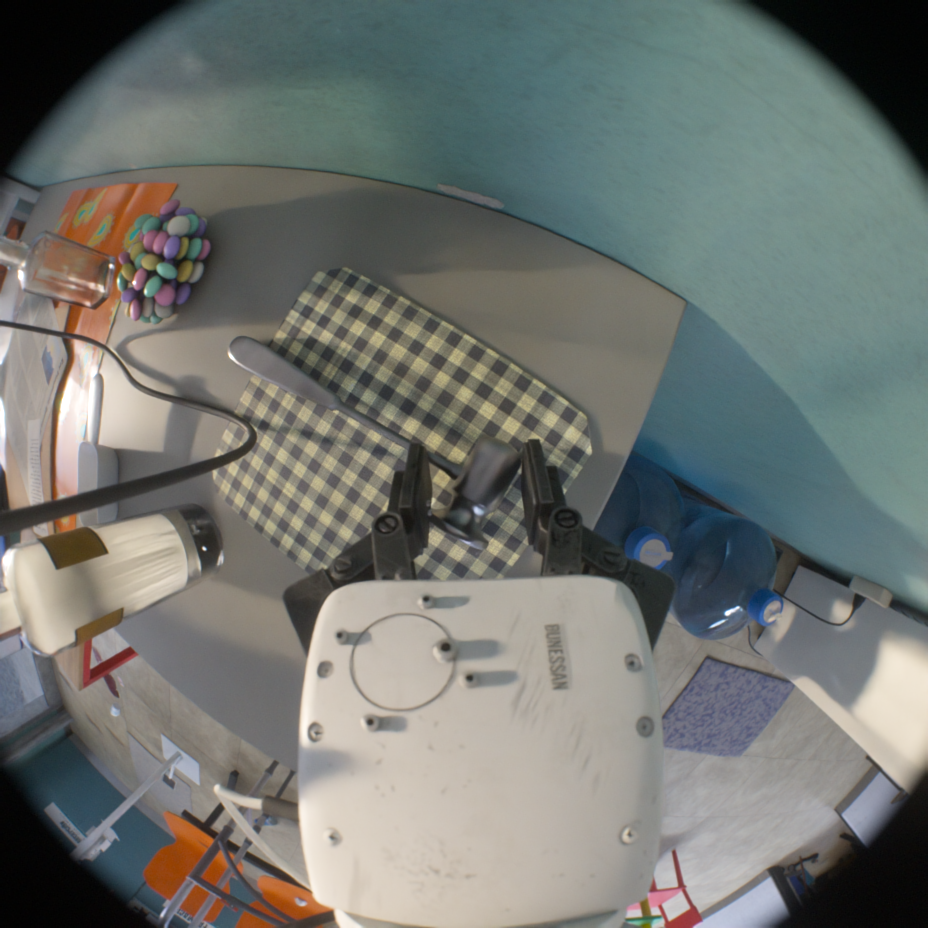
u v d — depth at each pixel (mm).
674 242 134
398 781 63
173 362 204
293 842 1286
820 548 589
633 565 121
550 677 81
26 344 221
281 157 174
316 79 95
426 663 85
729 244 112
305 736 72
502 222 178
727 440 369
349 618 98
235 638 218
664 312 174
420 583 107
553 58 65
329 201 185
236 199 190
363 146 149
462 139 126
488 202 174
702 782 1022
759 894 888
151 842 1218
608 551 122
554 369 183
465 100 99
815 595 767
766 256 103
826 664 605
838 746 939
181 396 206
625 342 178
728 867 1070
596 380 181
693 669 986
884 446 143
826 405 166
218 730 1215
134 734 1353
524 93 86
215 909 601
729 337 181
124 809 738
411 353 187
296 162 179
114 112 96
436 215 180
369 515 197
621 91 69
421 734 71
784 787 988
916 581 277
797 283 103
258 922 651
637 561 123
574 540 123
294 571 207
